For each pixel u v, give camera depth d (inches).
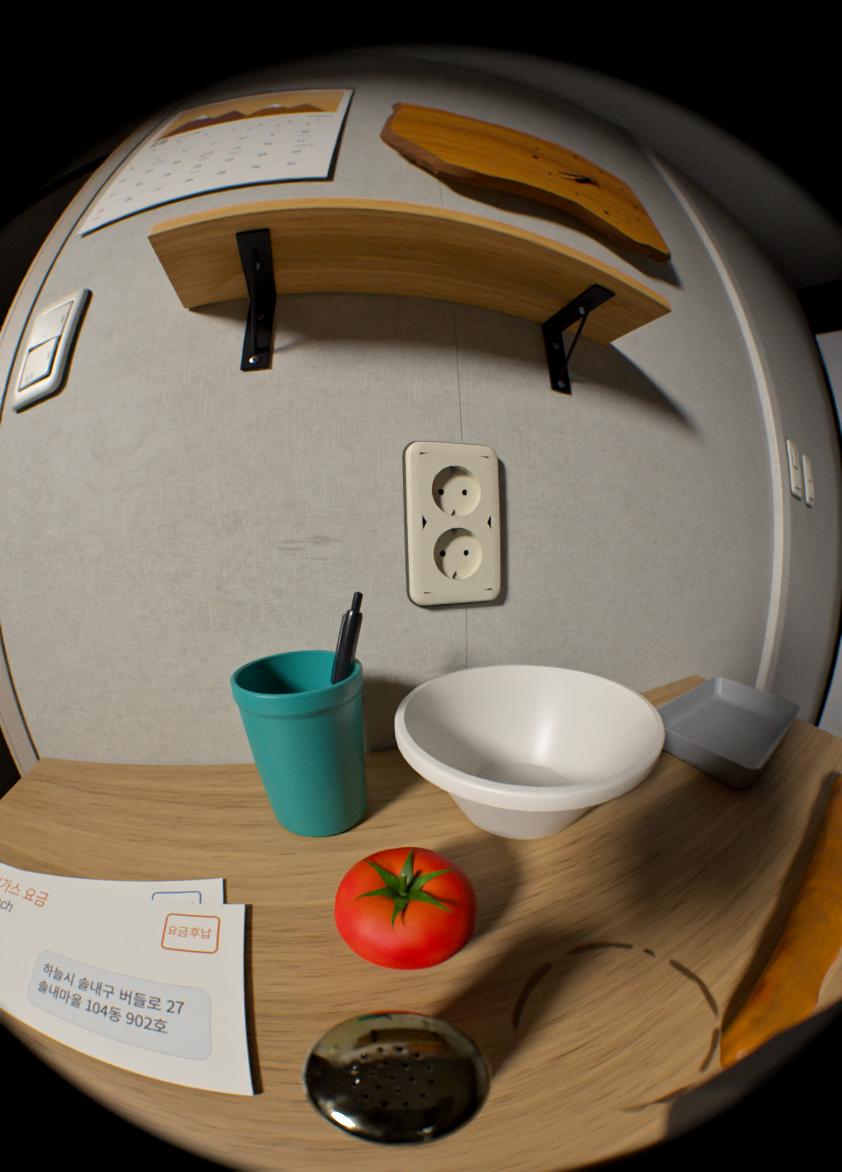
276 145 4.27
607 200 7.27
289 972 3.73
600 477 11.68
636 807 7.45
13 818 4.54
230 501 8.86
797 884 3.02
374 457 9.66
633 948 3.65
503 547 11.22
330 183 6.22
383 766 10.45
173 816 7.23
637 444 11.87
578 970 3.56
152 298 6.19
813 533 19.79
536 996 3.23
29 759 7.71
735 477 14.17
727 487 14.04
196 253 4.44
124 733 9.10
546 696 10.30
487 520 10.49
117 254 4.73
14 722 7.33
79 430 6.73
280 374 8.37
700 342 11.96
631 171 7.76
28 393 5.17
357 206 4.27
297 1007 3.05
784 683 21.76
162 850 5.95
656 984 2.73
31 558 6.99
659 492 12.61
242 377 8.07
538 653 12.38
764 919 2.81
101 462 7.31
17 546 6.67
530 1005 3.08
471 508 10.62
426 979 3.82
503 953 4.23
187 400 7.76
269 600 9.73
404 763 10.60
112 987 1.99
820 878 2.26
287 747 6.49
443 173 6.26
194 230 3.57
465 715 10.10
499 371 9.94
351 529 9.94
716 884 4.28
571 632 12.59
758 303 13.38
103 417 6.95
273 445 8.84
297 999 3.21
